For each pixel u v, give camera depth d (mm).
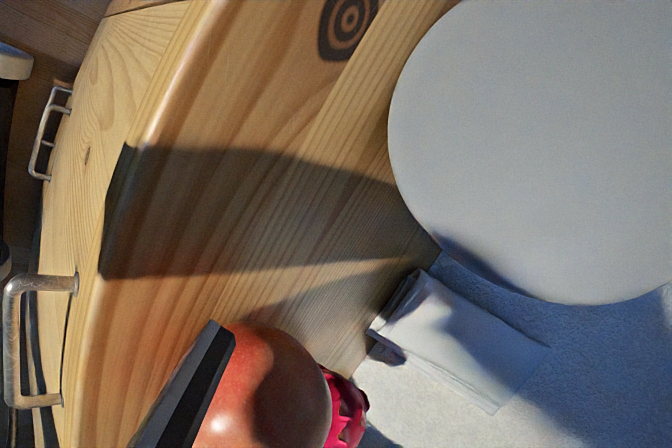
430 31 124
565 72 90
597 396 277
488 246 98
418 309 323
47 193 398
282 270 153
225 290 129
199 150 85
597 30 84
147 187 79
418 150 119
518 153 97
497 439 337
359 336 356
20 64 383
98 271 82
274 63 87
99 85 216
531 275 89
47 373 225
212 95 79
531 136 95
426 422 400
